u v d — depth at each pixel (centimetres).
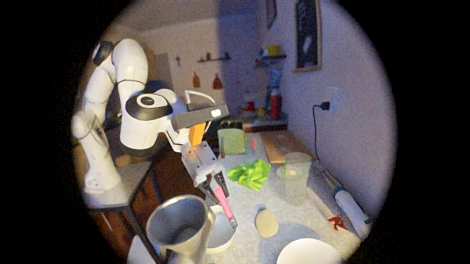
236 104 357.4
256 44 311.7
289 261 32.8
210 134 337.8
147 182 207.2
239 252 37.4
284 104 142.3
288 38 112.1
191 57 326.9
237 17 294.3
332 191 54.5
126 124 31.2
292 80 114.0
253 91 345.4
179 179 210.1
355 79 46.3
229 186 64.5
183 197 26.5
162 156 288.3
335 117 61.4
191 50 321.8
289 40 110.4
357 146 48.2
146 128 32.3
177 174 223.0
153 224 21.6
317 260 31.8
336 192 47.9
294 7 86.5
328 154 68.9
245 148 98.3
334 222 41.7
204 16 281.9
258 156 87.8
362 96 43.9
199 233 19.6
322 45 64.9
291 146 92.9
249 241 40.2
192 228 26.1
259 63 153.6
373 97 38.9
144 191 187.9
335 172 63.1
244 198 56.9
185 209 26.3
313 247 34.8
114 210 55.4
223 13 277.9
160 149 308.7
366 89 41.6
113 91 239.5
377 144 38.6
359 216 36.3
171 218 25.0
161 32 310.1
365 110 43.1
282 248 37.0
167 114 35.1
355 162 49.5
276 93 130.9
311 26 70.5
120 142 35.6
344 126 55.4
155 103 33.1
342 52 51.2
